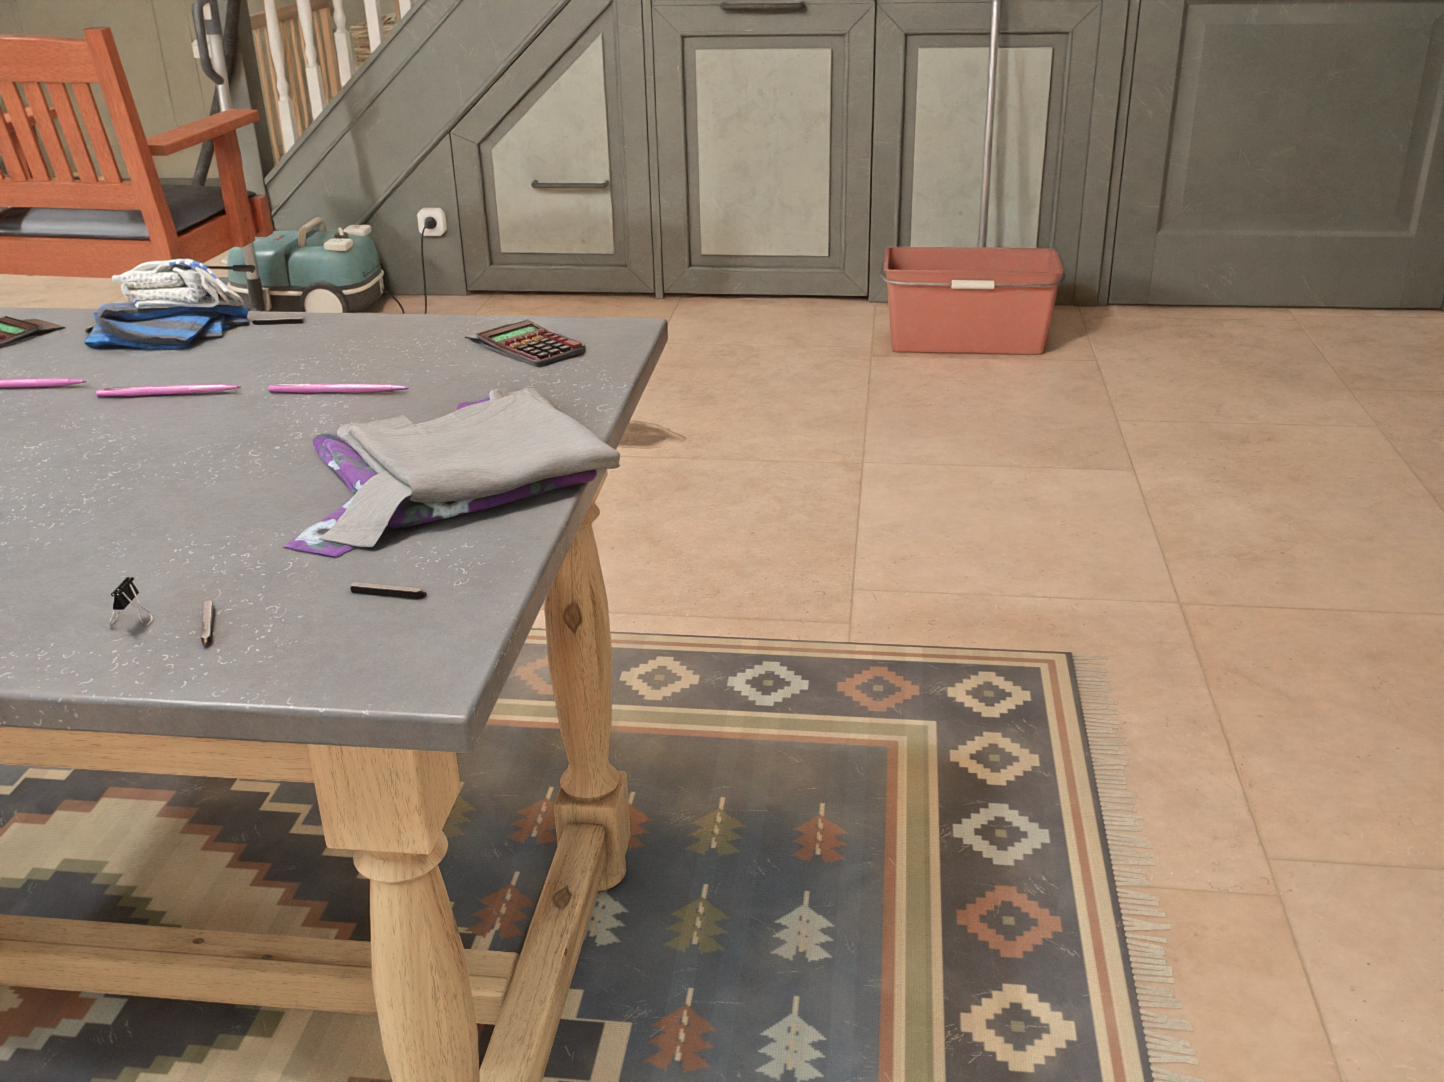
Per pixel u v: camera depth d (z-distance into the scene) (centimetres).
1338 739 219.3
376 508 116.6
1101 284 414.0
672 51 399.0
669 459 322.8
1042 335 376.4
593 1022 170.0
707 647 247.2
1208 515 290.5
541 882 192.9
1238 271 407.3
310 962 162.9
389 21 488.1
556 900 170.6
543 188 422.3
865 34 390.4
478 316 169.2
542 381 148.6
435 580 109.4
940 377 366.5
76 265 326.9
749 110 404.2
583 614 170.4
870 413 345.2
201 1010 173.2
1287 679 234.8
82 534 118.2
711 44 398.1
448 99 413.2
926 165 405.0
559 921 167.3
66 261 327.0
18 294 454.0
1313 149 389.9
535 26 400.6
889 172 406.9
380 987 116.0
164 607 106.6
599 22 399.2
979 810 204.7
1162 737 220.8
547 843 200.3
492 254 434.8
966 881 191.0
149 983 164.3
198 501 123.5
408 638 101.6
